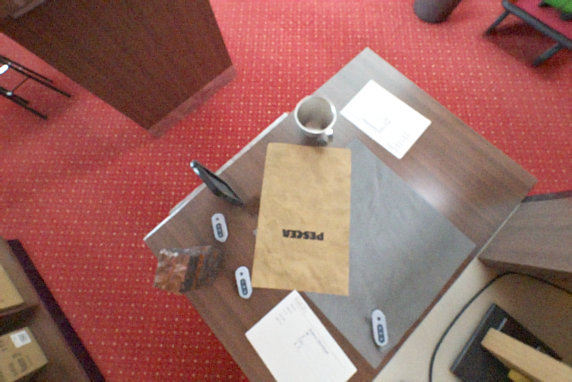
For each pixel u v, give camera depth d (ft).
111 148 4.351
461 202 1.490
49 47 2.334
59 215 4.048
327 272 1.393
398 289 1.364
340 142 1.610
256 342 1.311
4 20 1.997
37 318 3.318
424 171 1.546
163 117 4.110
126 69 3.037
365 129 1.631
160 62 3.305
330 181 1.532
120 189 4.146
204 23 3.349
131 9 2.593
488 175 1.531
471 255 1.408
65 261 3.851
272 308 1.355
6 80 4.780
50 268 3.828
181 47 3.367
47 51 2.346
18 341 3.085
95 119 4.512
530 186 1.508
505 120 4.343
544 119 4.333
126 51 2.876
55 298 3.710
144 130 4.432
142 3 2.626
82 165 4.276
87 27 2.433
